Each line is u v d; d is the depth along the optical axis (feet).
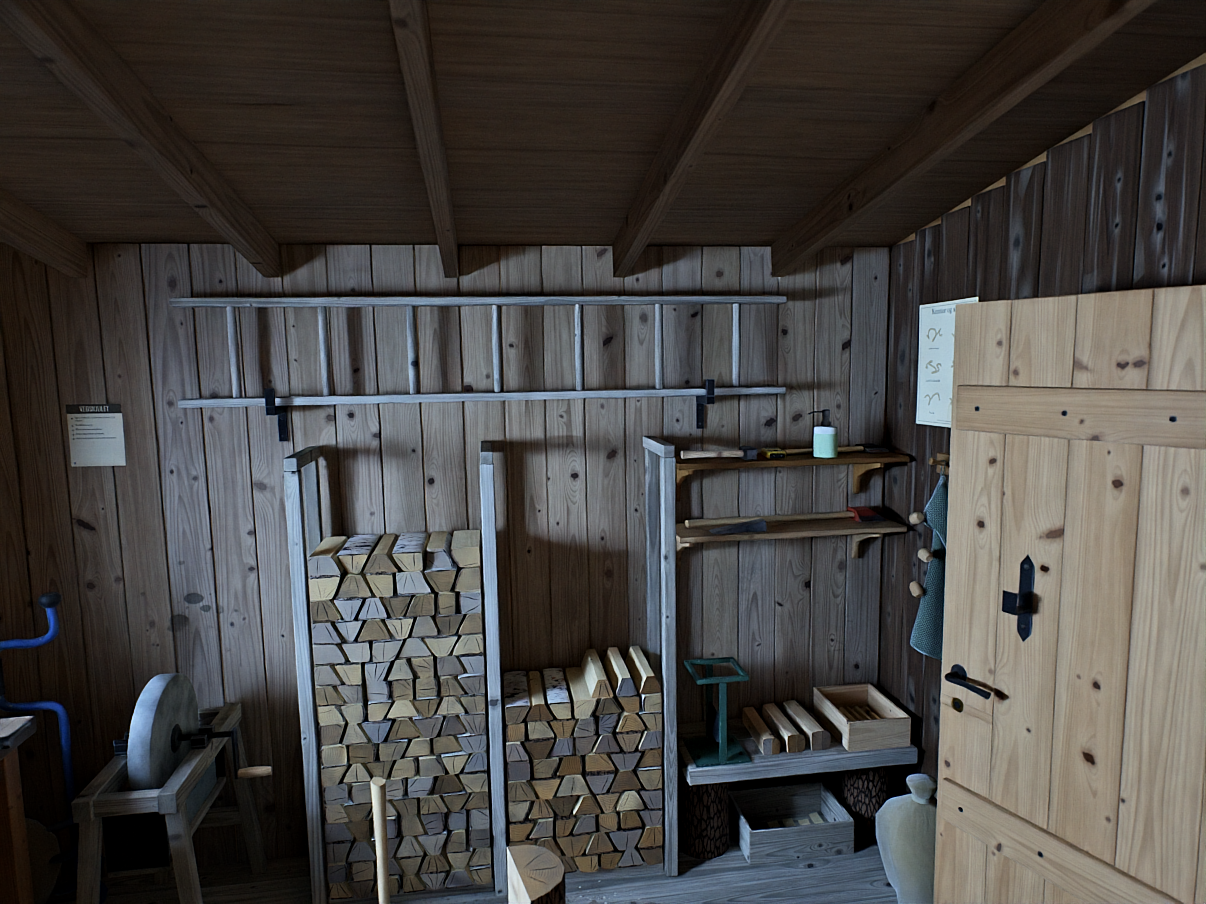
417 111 5.145
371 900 8.768
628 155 6.883
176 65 5.206
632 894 8.882
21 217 7.328
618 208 8.167
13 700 8.954
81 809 7.160
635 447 9.679
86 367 8.648
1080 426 5.474
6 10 3.956
